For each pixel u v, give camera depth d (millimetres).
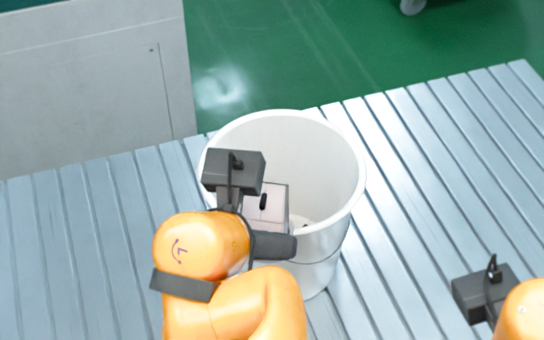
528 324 595
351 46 3073
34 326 1264
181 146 1574
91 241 1387
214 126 2750
